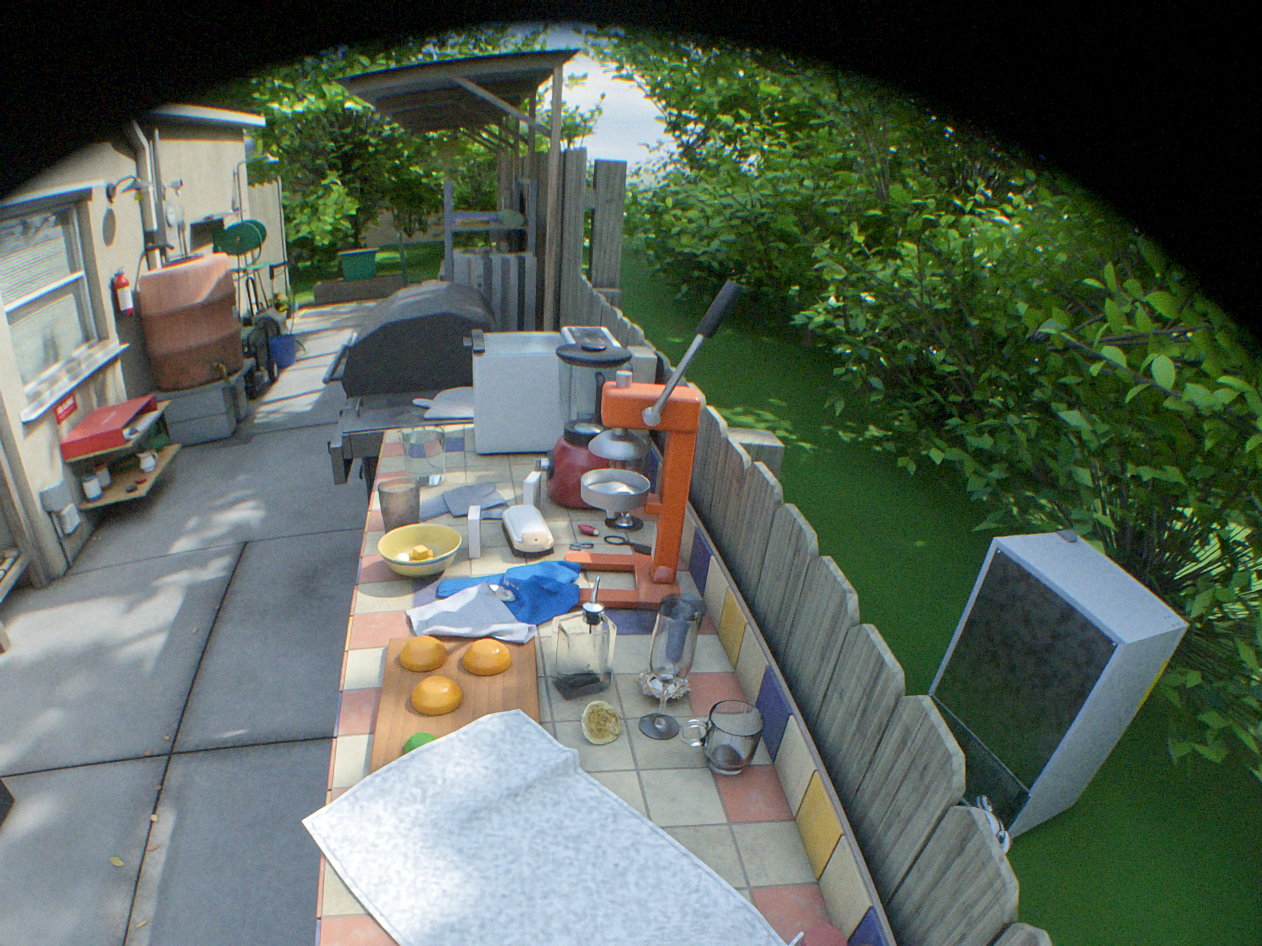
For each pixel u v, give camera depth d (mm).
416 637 1173
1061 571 1670
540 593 1294
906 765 785
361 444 1903
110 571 3044
